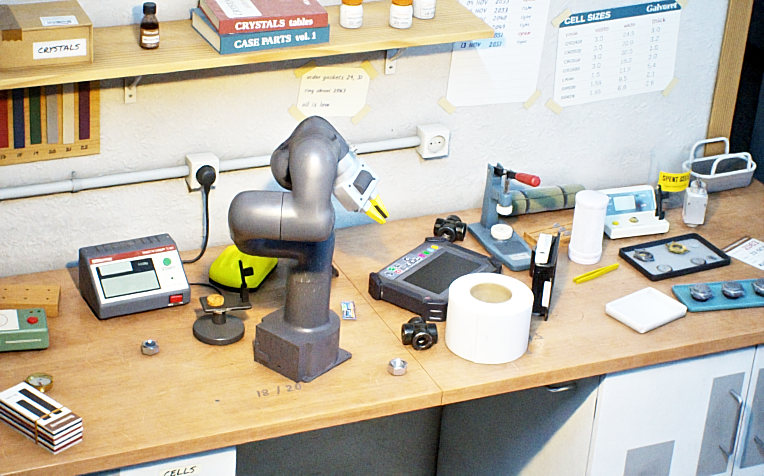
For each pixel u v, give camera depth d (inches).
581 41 146.67
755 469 142.34
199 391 122.02
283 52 126.58
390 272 135.63
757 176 228.34
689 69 152.79
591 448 134.28
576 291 137.97
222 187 138.97
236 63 125.43
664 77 152.00
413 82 141.80
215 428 118.19
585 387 133.67
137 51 124.73
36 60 120.63
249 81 135.63
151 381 122.75
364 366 126.27
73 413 115.39
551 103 148.31
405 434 158.59
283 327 124.51
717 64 153.82
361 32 130.76
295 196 113.26
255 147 138.54
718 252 144.51
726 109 156.10
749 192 155.78
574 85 148.45
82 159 132.84
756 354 136.28
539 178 136.87
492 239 143.40
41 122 129.78
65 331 127.83
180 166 135.87
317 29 127.67
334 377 124.72
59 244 135.34
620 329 133.23
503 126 147.44
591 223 140.31
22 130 129.35
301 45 127.69
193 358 125.73
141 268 130.97
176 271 131.80
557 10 144.33
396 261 137.27
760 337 134.73
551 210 149.67
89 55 121.93
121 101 131.96
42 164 131.67
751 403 138.58
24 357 124.41
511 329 126.66
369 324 131.48
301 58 136.58
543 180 151.80
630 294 138.10
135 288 130.07
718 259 143.86
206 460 119.06
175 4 130.15
